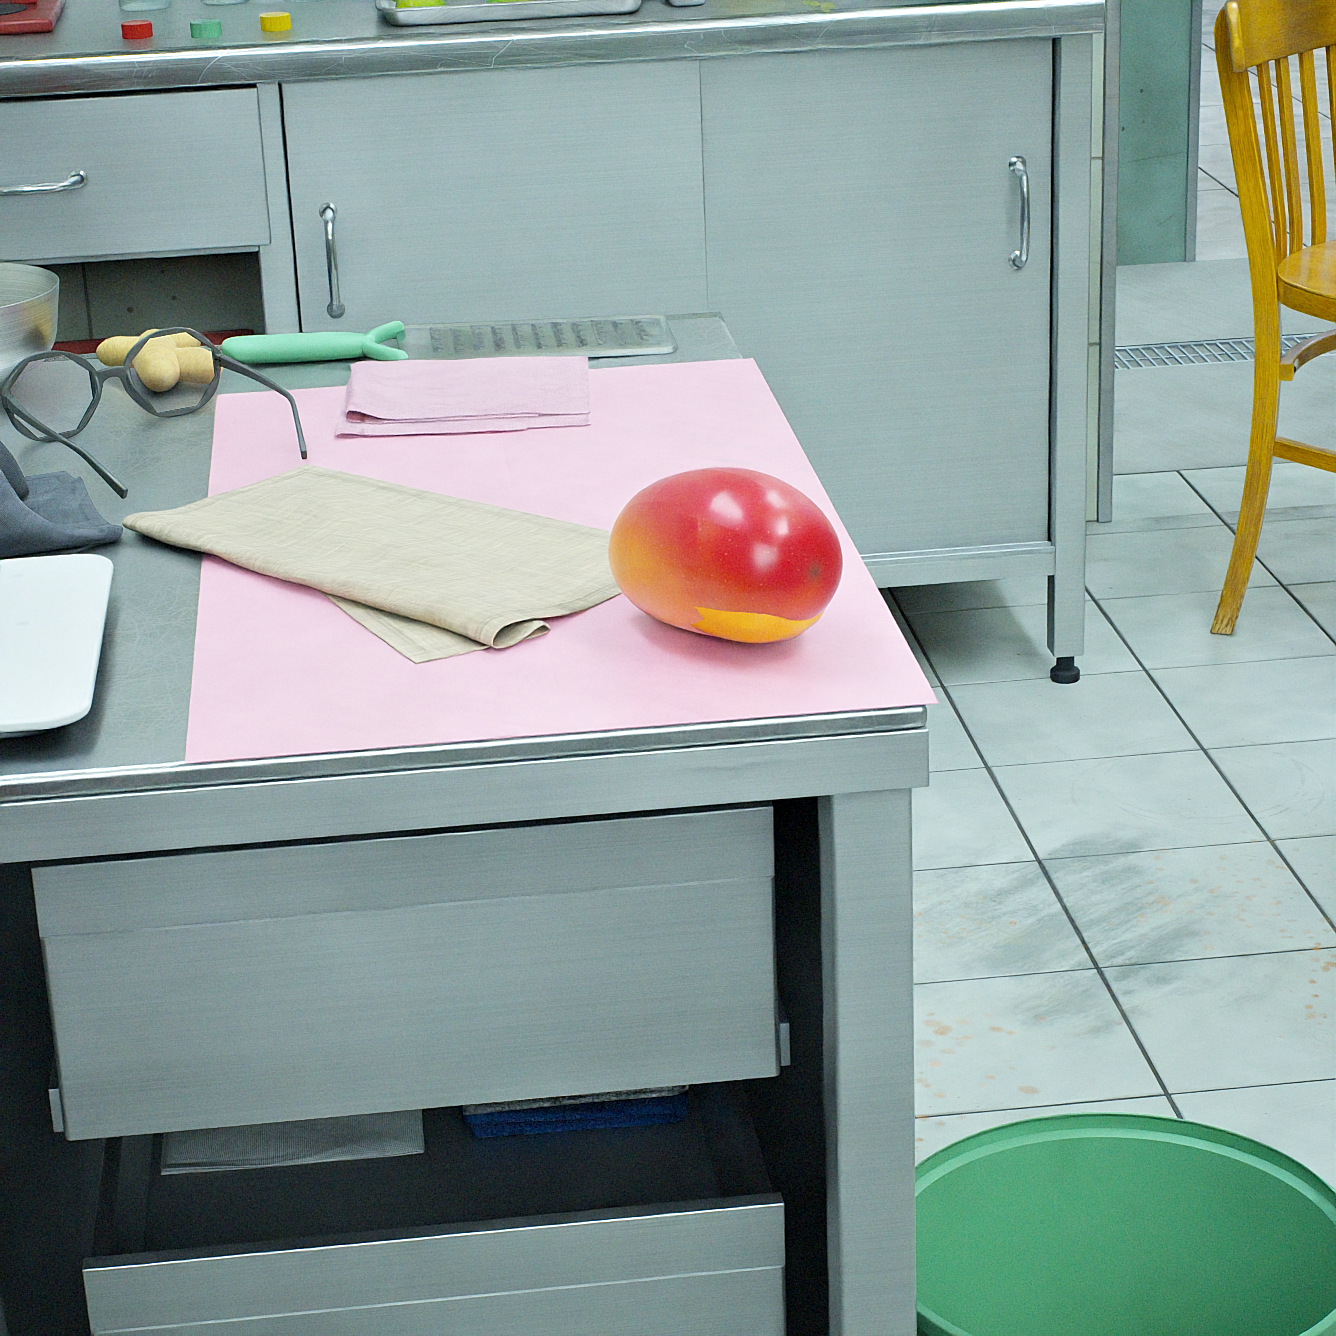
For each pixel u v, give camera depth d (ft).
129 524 5.113
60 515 5.213
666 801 4.303
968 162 11.025
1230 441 14.616
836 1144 4.640
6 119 10.422
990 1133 5.811
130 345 6.076
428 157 10.720
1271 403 11.761
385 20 10.786
